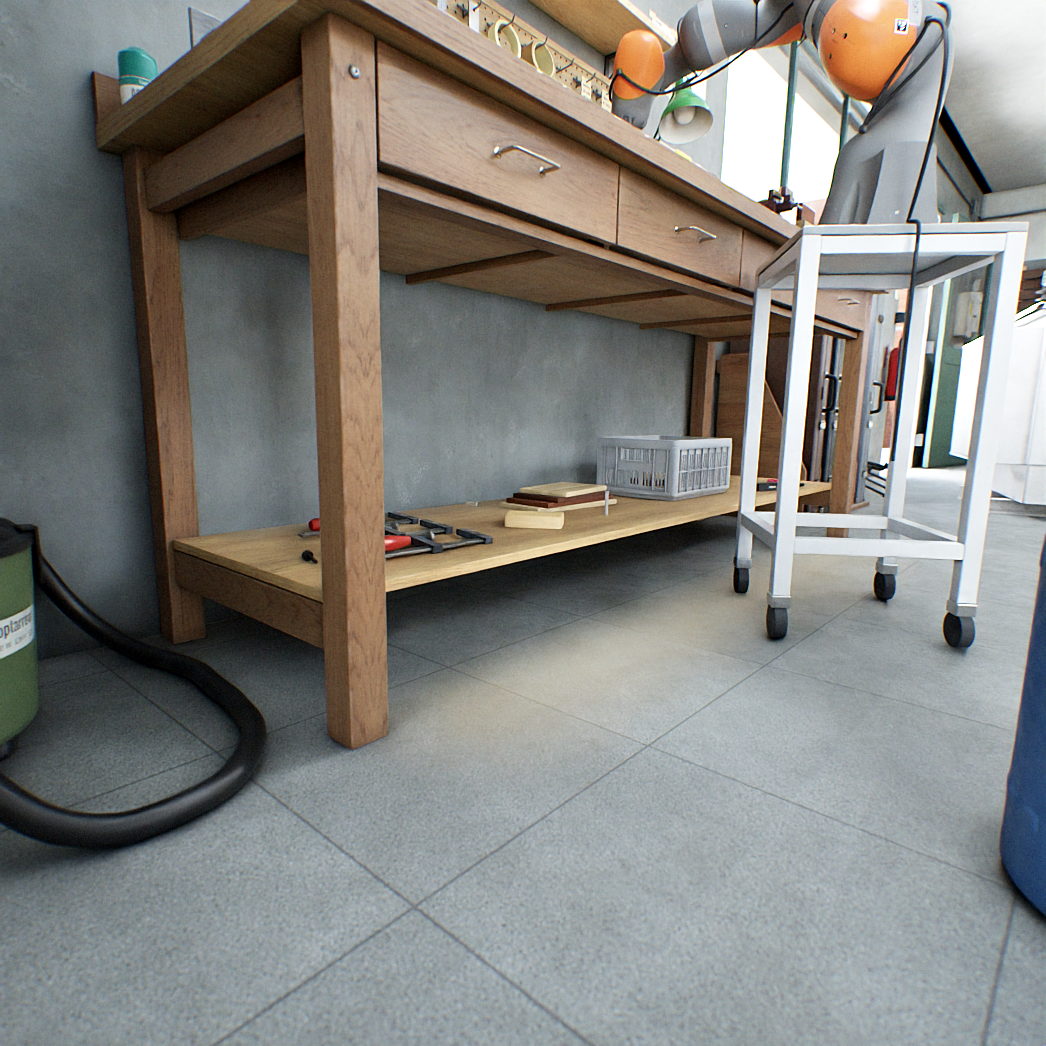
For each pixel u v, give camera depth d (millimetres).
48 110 1069
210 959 537
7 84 1028
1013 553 2219
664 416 2626
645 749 882
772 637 1319
